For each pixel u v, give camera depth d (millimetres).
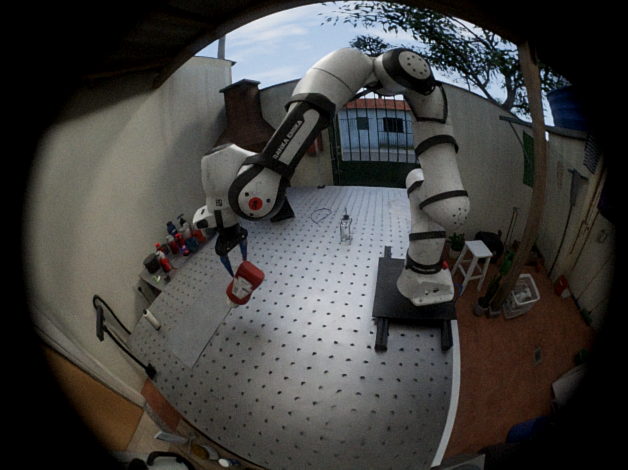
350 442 246
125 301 865
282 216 1225
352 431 277
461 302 1360
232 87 1421
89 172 347
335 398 371
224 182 343
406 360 429
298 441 258
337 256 871
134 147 817
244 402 357
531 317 776
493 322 1044
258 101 1723
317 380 424
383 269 711
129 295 926
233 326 594
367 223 1088
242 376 432
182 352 473
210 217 380
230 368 452
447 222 348
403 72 200
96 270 557
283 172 281
